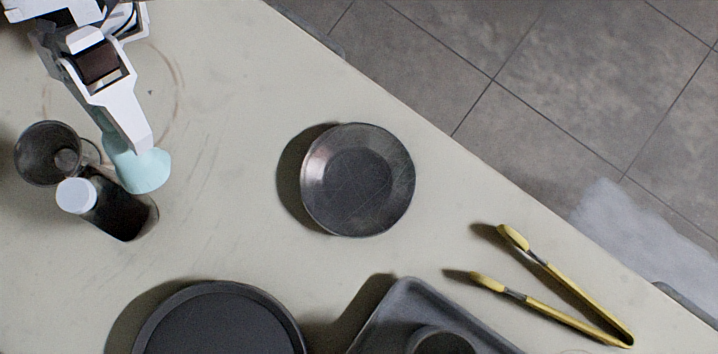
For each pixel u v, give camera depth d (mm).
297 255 656
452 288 656
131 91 471
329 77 676
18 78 669
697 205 1530
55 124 600
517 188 668
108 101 461
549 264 640
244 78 674
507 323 653
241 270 654
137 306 648
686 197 1532
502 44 1561
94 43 448
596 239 1517
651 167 1538
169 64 673
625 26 1572
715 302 1507
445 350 644
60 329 644
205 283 629
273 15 681
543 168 1532
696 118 1552
